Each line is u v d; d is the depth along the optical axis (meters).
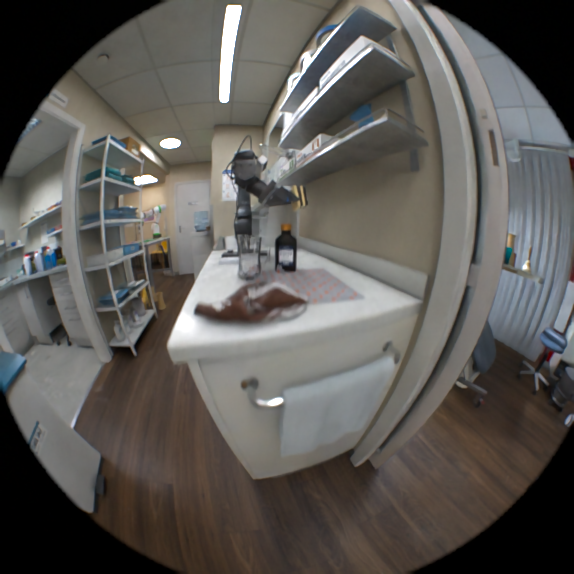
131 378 0.953
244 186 0.515
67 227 0.605
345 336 0.311
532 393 0.443
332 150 0.414
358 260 0.578
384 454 0.515
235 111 1.452
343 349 0.321
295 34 0.422
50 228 0.817
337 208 0.680
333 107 0.440
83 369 0.796
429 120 0.235
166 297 2.470
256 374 0.274
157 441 0.585
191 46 0.367
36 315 0.602
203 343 0.220
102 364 0.953
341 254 0.668
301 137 0.720
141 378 0.989
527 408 0.382
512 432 0.327
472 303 0.290
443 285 0.304
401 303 0.348
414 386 0.368
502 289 1.251
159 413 0.769
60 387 0.485
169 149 2.070
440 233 0.307
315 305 0.340
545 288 0.662
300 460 0.488
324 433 0.317
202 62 0.574
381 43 0.190
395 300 0.363
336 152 0.426
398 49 0.166
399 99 0.276
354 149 0.387
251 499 0.418
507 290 1.180
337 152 0.425
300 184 0.915
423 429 0.702
